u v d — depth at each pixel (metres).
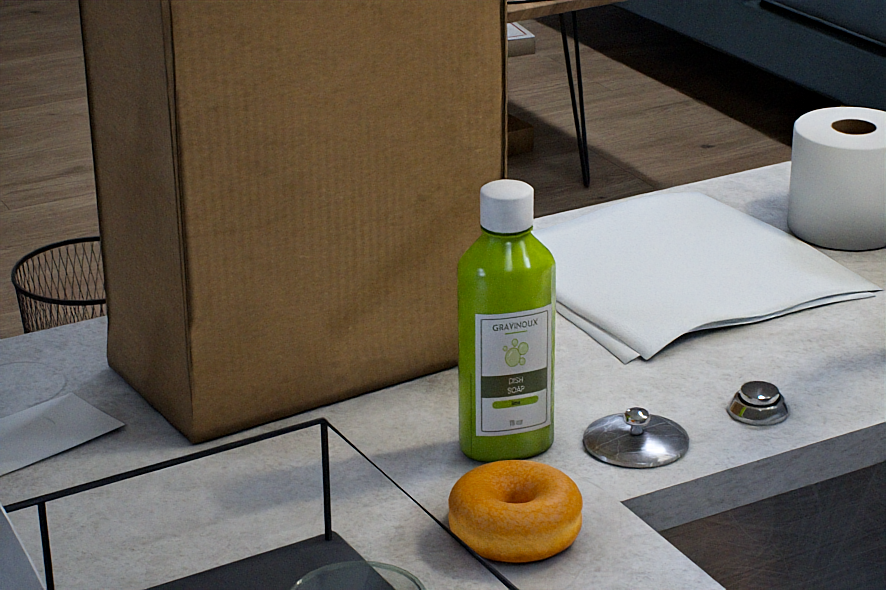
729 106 4.880
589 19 5.518
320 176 1.516
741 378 1.631
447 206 1.593
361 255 1.563
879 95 4.180
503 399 1.488
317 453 1.529
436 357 1.637
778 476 1.530
